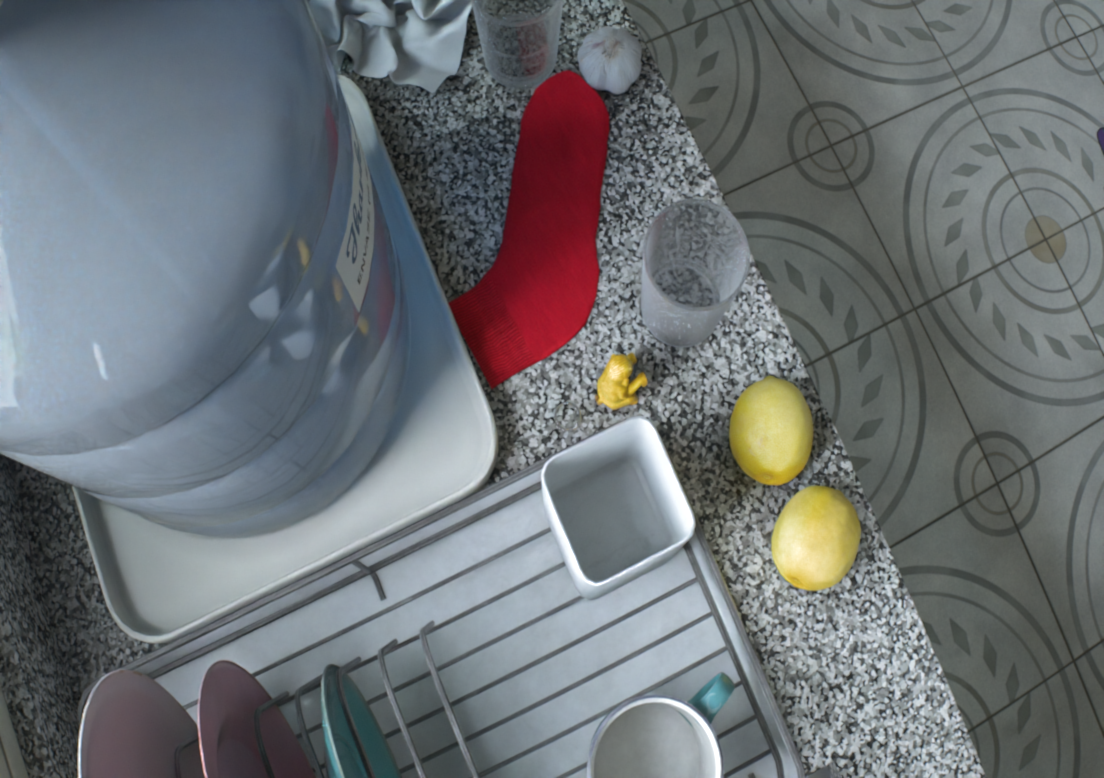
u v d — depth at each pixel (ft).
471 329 2.506
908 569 5.240
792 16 5.994
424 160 2.618
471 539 2.388
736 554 2.388
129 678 1.887
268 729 2.056
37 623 2.259
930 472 5.356
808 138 5.803
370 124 2.579
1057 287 5.599
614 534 2.300
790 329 5.539
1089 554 5.245
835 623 2.349
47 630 2.299
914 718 2.295
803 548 2.201
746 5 6.010
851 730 2.292
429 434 2.442
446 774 2.266
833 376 5.479
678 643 2.332
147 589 2.357
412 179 2.606
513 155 2.620
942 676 2.317
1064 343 5.521
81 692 2.310
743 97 5.863
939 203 5.714
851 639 2.340
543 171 2.599
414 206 2.589
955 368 5.488
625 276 2.544
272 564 2.372
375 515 2.398
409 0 2.656
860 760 2.275
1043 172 5.766
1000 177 5.755
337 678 1.938
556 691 2.309
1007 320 5.552
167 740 1.998
